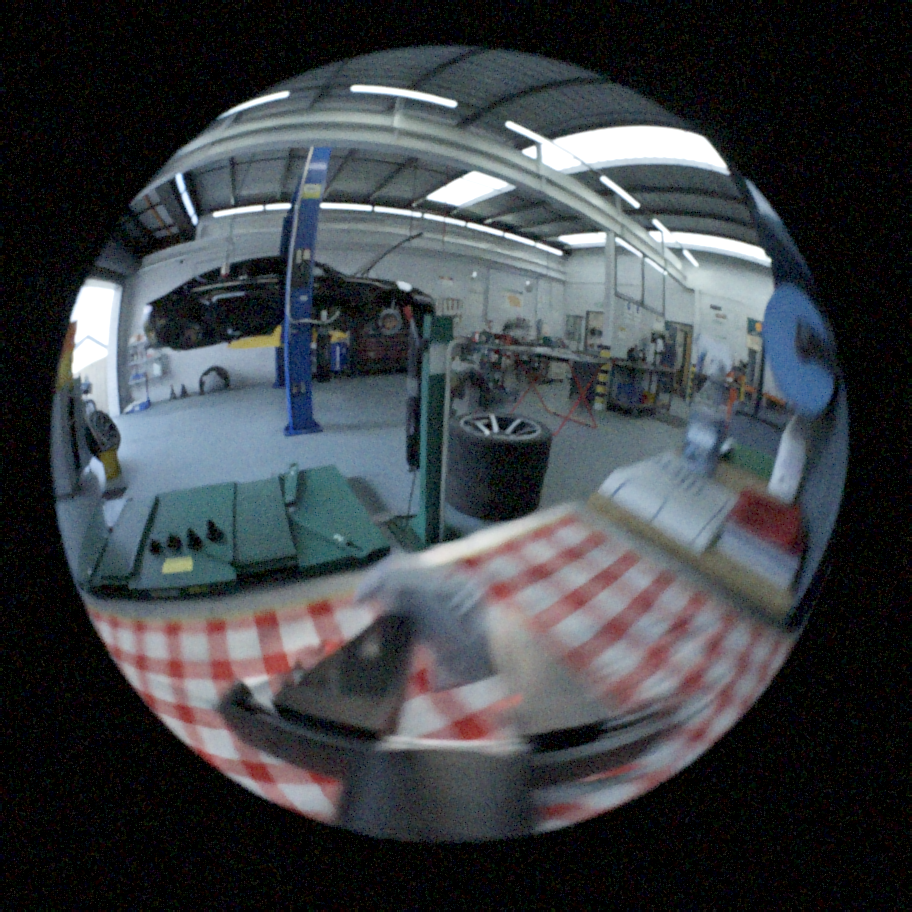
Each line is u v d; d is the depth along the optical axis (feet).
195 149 3.165
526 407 16.395
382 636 0.396
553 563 1.002
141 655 0.348
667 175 9.145
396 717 0.276
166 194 5.946
